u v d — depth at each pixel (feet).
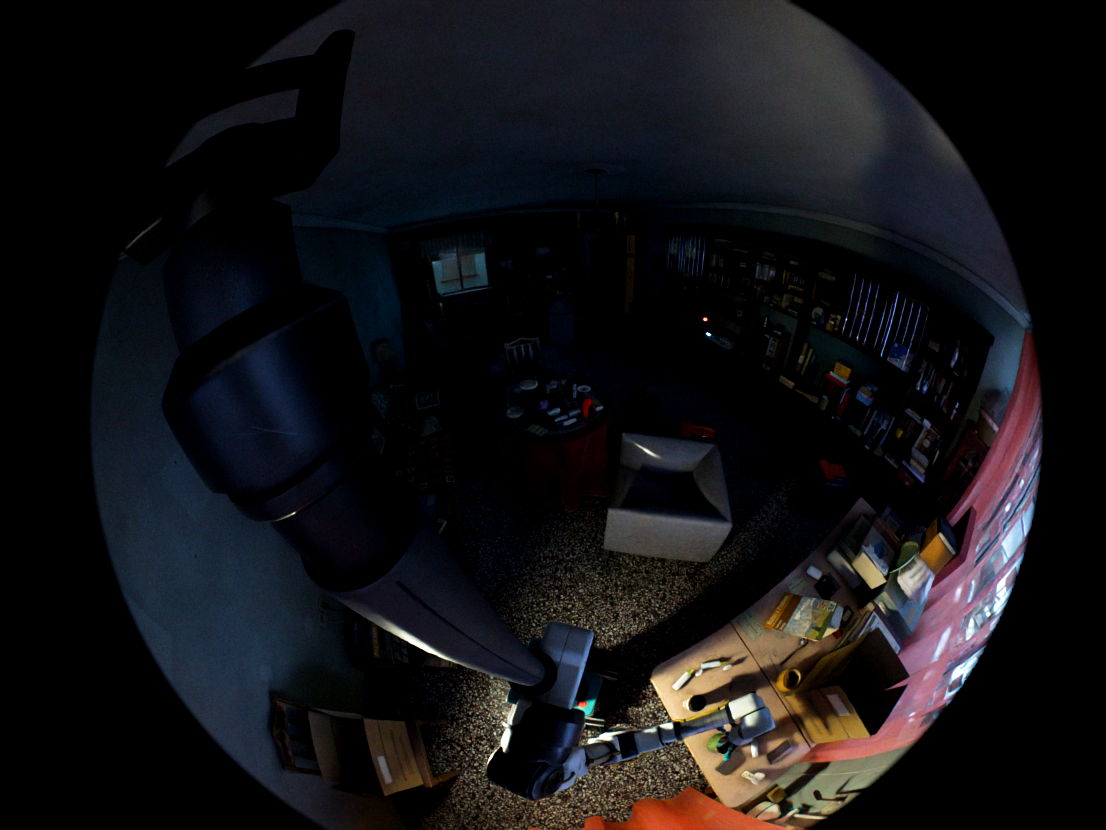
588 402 6.553
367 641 3.692
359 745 1.503
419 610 0.268
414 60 0.837
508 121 2.781
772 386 8.554
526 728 0.900
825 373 7.396
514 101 2.150
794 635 2.405
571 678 1.205
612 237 17.062
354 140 1.954
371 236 9.964
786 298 7.773
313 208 3.949
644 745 1.277
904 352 3.877
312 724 1.127
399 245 13.963
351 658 3.372
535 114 2.624
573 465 6.573
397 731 1.909
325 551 0.178
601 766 2.481
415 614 0.265
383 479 0.240
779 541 6.015
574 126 3.153
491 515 7.447
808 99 0.825
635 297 21.556
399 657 3.768
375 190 4.715
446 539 4.664
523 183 7.685
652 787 1.924
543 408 6.784
